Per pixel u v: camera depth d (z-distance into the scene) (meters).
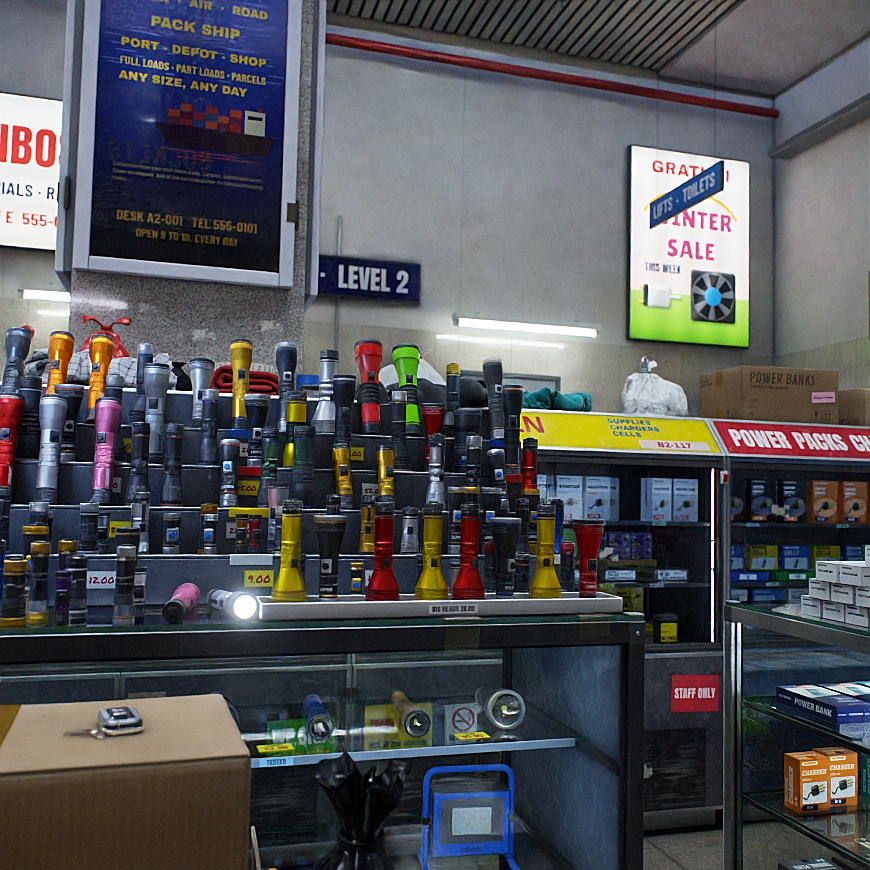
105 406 1.343
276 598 1.119
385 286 6.821
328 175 6.799
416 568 1.317
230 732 0.794
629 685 1.211
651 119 7.648
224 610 1.139
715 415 3.442
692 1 6.611
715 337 7.648
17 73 6.196
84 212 2.949
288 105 3.167
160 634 1.038
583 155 7.440
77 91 3.028
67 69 3.019
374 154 6.914
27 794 0.678
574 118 7.434
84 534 1.199
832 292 7.195
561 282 7.320
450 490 1.357
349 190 6.840
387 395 2.751
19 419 1.312
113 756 0.715
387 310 6.878
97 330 2.993
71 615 1.075
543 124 7.348
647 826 2.892
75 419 1.381
